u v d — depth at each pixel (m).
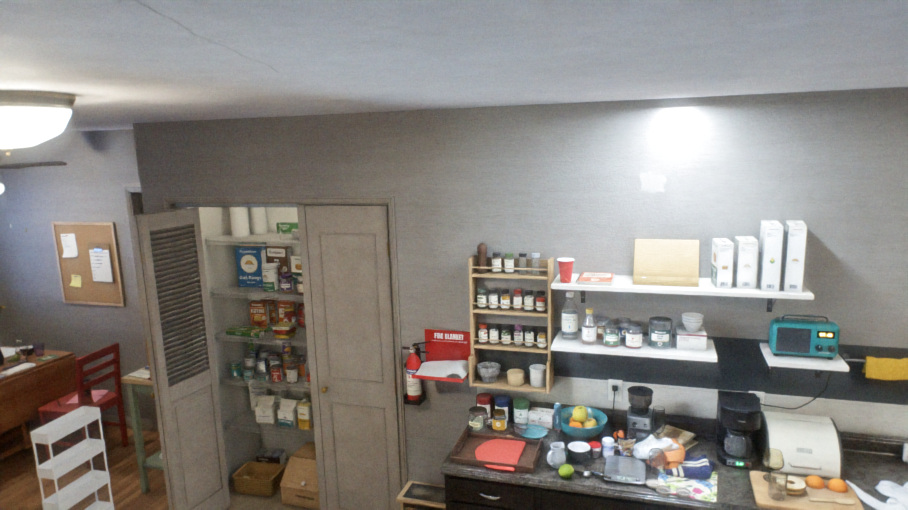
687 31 0.976
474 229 3.305
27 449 5.208
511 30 0.915
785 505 2.495
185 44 0.949
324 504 3.949
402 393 3.609
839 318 2.863
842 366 2.655
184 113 2.898
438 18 0.806
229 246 4.515
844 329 2.865
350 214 3.508
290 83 1.614
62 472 3.471
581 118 3.035
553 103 3.040
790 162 2.802
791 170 2.806
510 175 3.192
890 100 2.646
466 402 3.513
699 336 2.891
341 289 3.617
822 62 1.515
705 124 2.876
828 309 2.869
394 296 3.506
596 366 3.248
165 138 3.781
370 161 3.409
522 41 1.024
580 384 3.292
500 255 3.237
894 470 2.760
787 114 2.769
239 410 4.683
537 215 3.190
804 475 2.741
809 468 2.695
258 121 3.568
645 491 2.655
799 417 2.889
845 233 2.790
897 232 2.730
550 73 1.567
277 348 4.750
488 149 3.201
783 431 2.813
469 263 3.237
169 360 3.738
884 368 2.777
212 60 1.136
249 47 0.997
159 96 1.896
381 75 1.486
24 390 4.835
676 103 2.895
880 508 2.480
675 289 2.801
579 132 3.050
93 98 1.896
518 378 3.262
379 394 3.675
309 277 3.666
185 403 3.866
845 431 2.946
